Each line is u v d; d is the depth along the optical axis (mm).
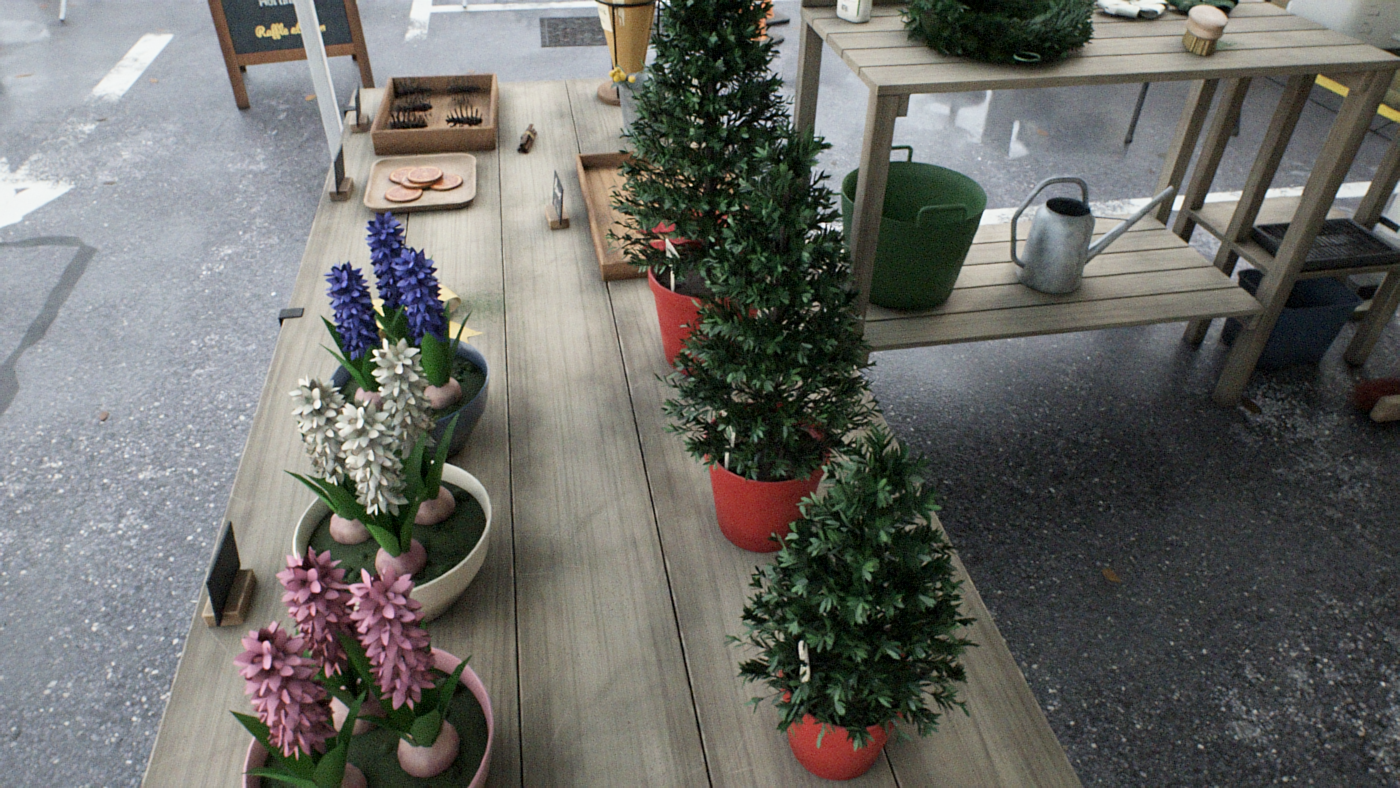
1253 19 2016
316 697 577
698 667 829
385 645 582
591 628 861
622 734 775
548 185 1609
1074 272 2172
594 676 820
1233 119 2375
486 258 1403
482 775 663
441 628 858
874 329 2064
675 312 1107
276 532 949
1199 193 2500
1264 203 2568
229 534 856
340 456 788
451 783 664
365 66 3933
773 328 770
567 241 1451
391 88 1875
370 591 561
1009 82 1682
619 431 1087
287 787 659
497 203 1550
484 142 1711
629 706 796
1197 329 2549
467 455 1048
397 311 955
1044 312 2134
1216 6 2077
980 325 2085
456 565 828
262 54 3772
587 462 1043
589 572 915
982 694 813
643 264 1044
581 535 954
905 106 1680
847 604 589
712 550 941
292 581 600
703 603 887
